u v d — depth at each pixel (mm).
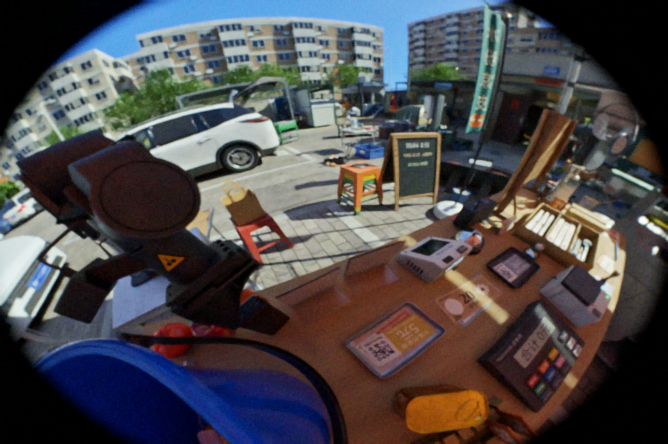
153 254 121
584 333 177
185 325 276
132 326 358
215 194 2679
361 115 10256
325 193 2338
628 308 315
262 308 228
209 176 3451
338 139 4911
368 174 1625
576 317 195
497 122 4241
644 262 270
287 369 240
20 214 3762
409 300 327
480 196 1933
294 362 173
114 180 62
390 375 211
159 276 471
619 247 299
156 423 98
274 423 72
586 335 172
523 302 273
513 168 2792
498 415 114
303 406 128
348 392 203
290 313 328
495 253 387
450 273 363
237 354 261
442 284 345
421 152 1583
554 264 324
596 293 183
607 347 402
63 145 65
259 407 84
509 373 160
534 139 294
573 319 200
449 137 3305
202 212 1277
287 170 3145
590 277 212
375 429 148
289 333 295
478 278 340
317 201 2199
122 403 83
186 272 139
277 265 1466
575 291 203
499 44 504
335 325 303
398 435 135
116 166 62
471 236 383
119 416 70
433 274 317
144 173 74
